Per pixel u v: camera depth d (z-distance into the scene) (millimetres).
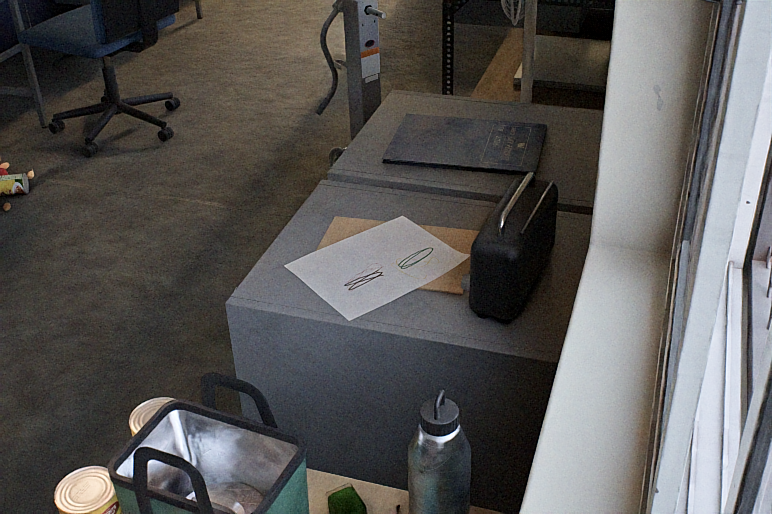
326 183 1981
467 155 2043
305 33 4804
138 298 2870
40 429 2395
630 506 849
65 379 2558
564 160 2033
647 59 1064
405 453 1688
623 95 1096
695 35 1033
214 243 3123
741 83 510
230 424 1142
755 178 1063
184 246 3113
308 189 3414
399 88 4167
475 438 1611
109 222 3262
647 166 1135
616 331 1064
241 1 5279
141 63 4525
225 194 3403
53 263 3052
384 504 1234
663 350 1005
